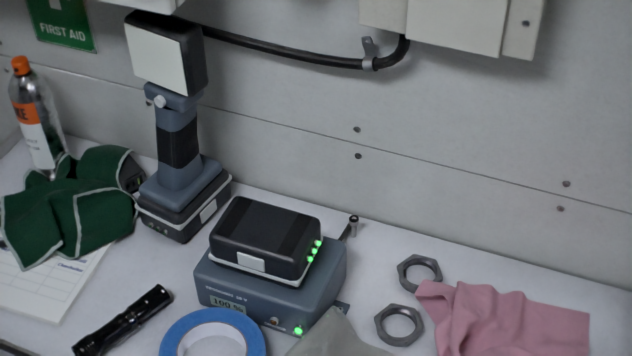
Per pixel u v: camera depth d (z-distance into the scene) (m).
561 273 0.945
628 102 0.756
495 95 0.814
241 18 0.876
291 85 0.916
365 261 0.964
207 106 0.998
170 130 0.909
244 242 0.836
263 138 0.997
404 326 0.892
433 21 0.714
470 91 0.823
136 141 1.103
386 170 0.951
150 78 0.879
